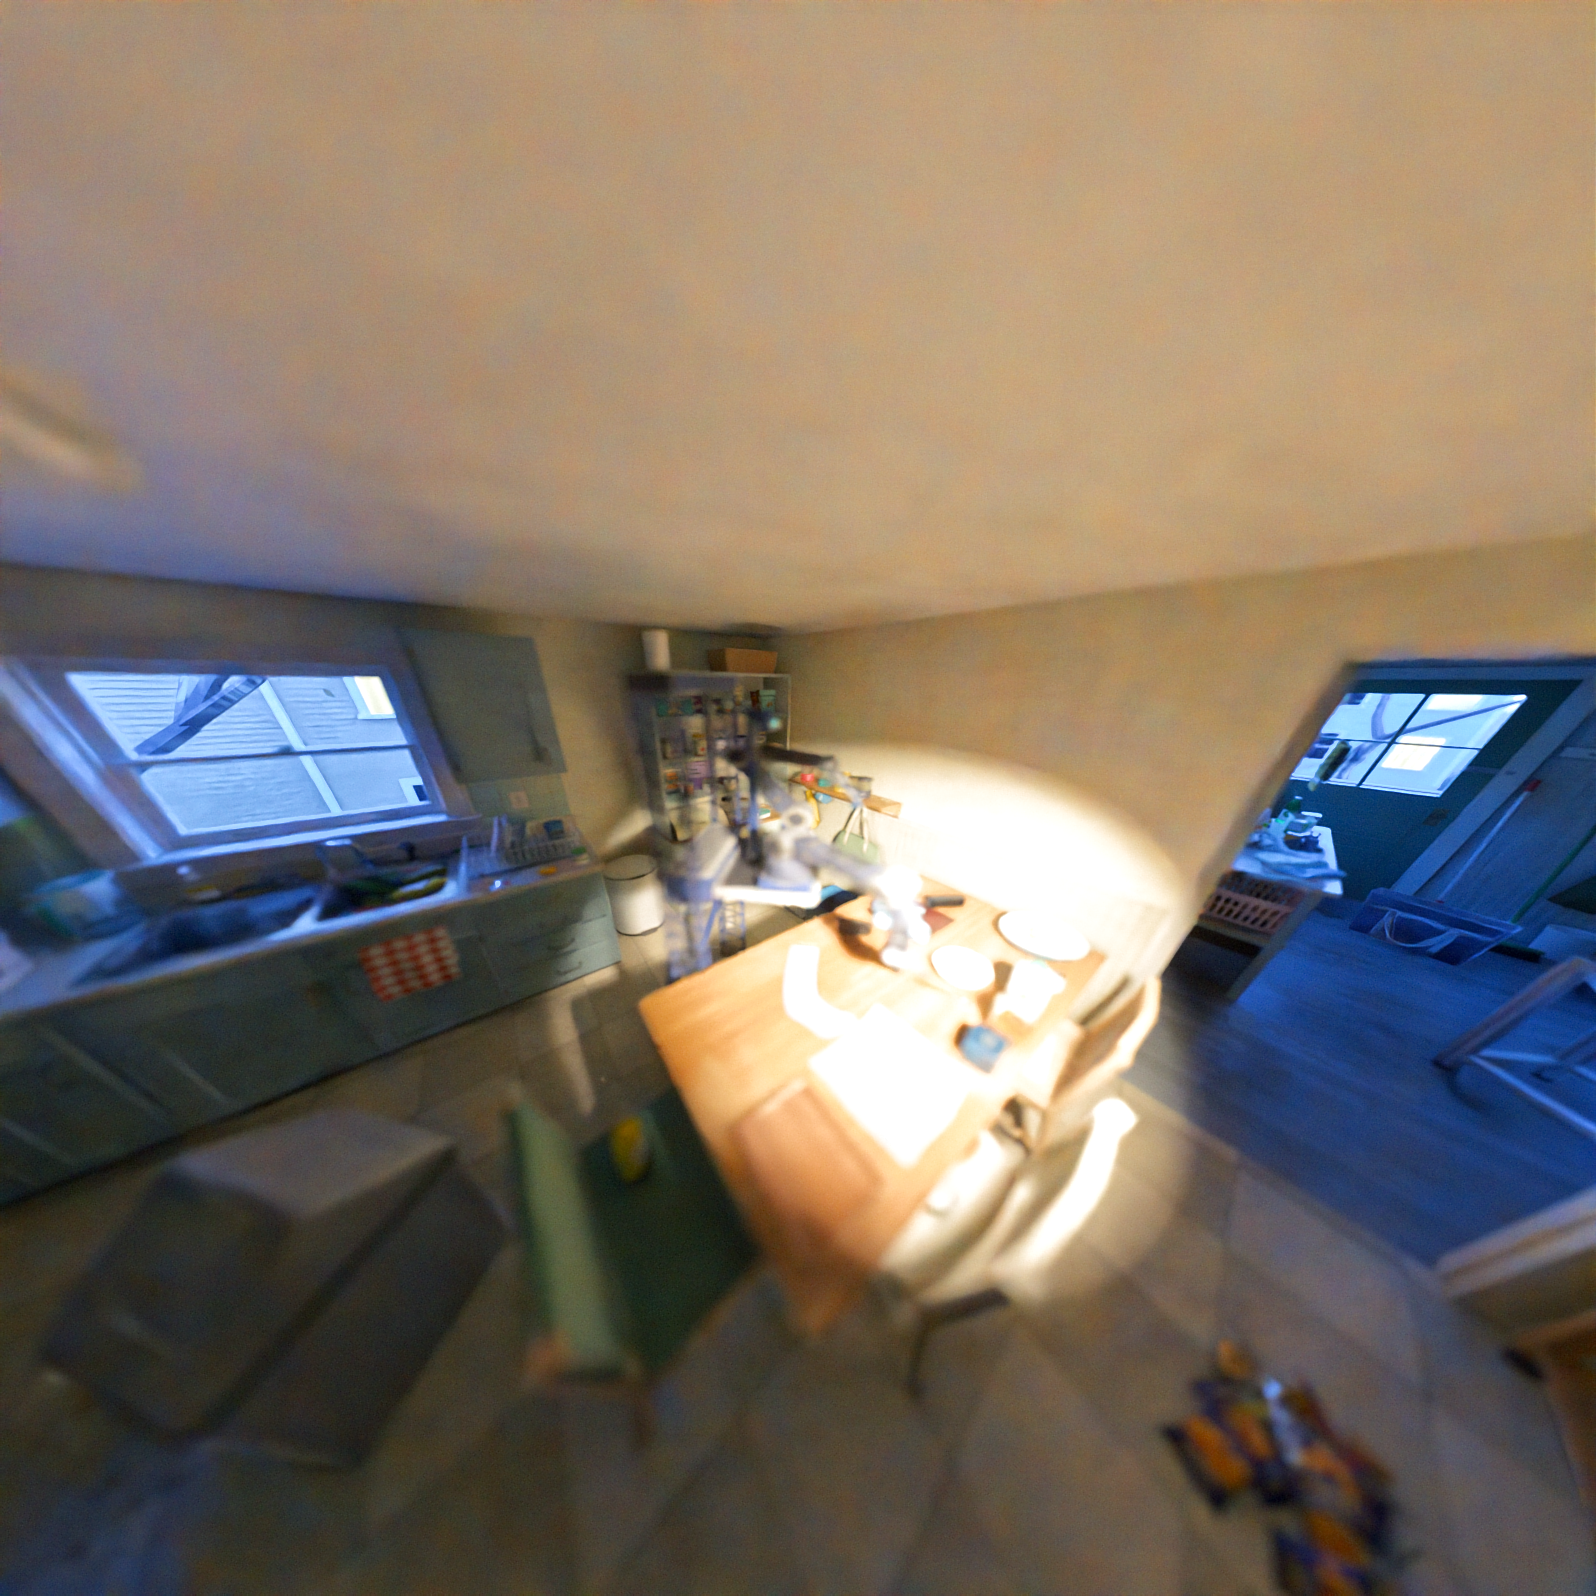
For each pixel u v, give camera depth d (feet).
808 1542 2.261
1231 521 2.097
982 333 1.000
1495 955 7.417
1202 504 1.909
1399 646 2.625
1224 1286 3.254
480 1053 5.180
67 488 1.917
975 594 3.858
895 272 0.855
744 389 1.204
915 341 1.027
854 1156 2.499
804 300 0.921
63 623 3.562
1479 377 1.116
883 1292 2.852
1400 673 8.028
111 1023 3.402
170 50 0.566
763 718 3.617
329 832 5.208
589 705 6.476
